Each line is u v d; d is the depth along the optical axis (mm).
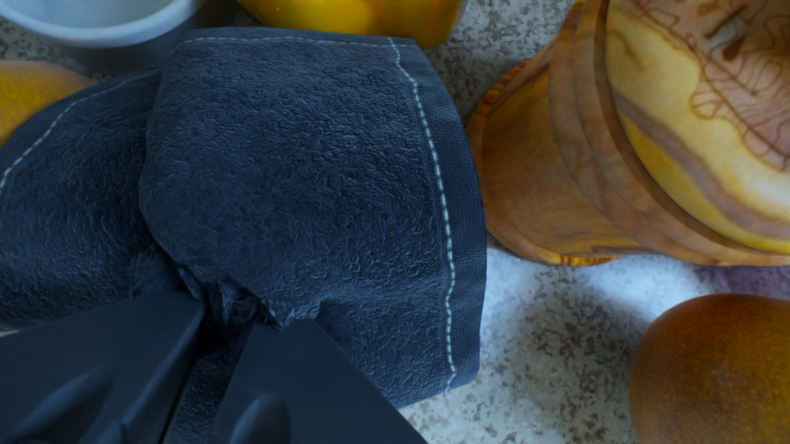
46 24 151
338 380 82
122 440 67
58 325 80
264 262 92
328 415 73
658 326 176
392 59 121
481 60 218
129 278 104
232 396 72
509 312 207
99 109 118
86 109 118
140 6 196
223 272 96
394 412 77
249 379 77
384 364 110
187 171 93
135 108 117
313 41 126
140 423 71
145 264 101
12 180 108
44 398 64
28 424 60
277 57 115
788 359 140
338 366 87
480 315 109
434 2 147
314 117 98
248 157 94
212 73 109
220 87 105
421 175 92
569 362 207
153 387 74
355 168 93
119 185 107
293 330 96
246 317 96
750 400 140
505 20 222
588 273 213
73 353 74
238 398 72
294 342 91
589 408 206
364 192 92
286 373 81
